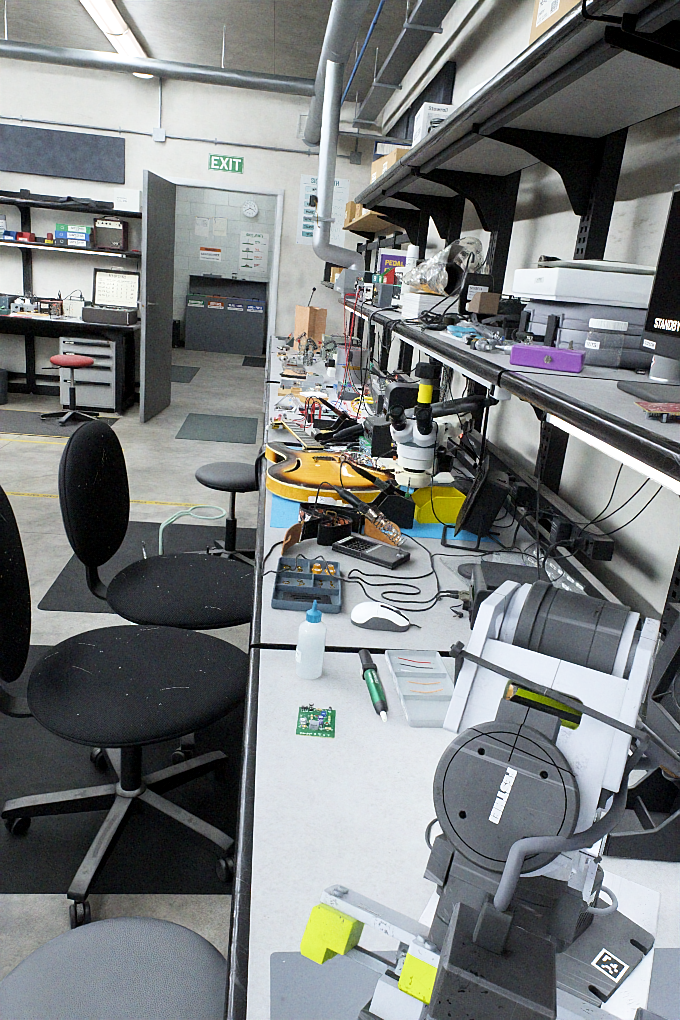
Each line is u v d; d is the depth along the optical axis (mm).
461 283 2207
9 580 1452
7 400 6843
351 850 838
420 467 1982
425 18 3773
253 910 747
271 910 749
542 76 1317
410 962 338
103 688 1624
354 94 6391
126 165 6683
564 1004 331
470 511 1793
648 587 1687
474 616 1380
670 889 827
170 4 4586
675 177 1685
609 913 716
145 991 949
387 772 976
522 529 2037
